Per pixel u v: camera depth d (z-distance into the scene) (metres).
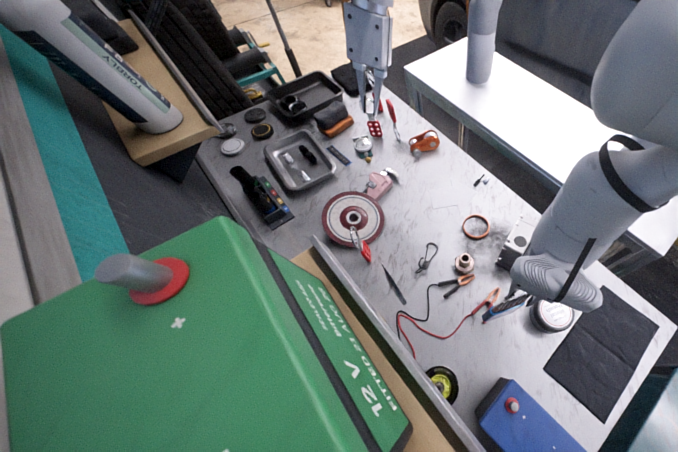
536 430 0.367
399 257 0.591
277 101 0.801
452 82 0.863
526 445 0.359
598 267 0.600
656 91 0.120
